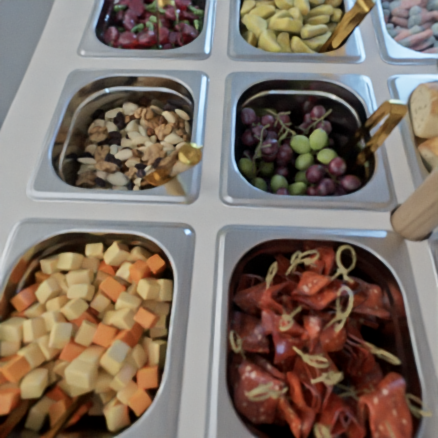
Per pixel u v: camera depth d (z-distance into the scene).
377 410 0.210
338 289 0.256
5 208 0.299
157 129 0.383
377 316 0.291
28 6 0.858
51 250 0.297
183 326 0.251
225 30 0.409
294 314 0.235
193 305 0.259
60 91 0.365
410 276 0.267
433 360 0.240
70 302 0.265
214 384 0.232
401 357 0.254
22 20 0.880
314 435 0.237
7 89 1.027
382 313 0.274
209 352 0.243
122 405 0.238
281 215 0.294
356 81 0.362
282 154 0.357
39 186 0.305
